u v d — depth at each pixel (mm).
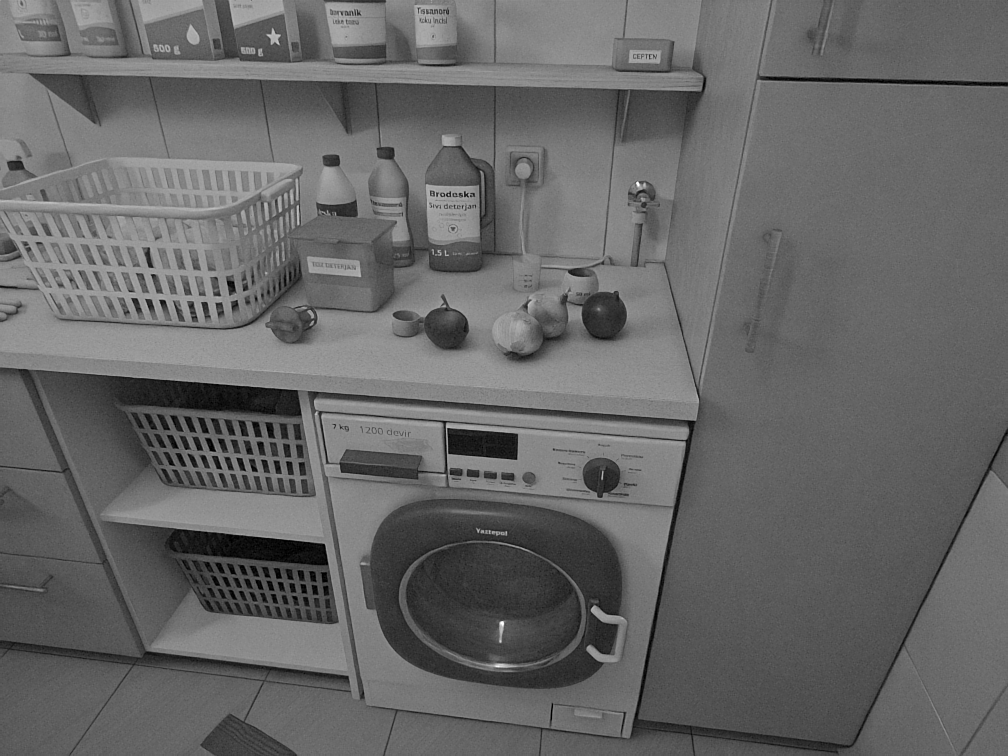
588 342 1094
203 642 1487
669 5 1202
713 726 1338
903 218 792
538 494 1064
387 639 1249
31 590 1320
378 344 1078
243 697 1481
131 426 1283
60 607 1410
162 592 1510
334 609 1503
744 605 1153
